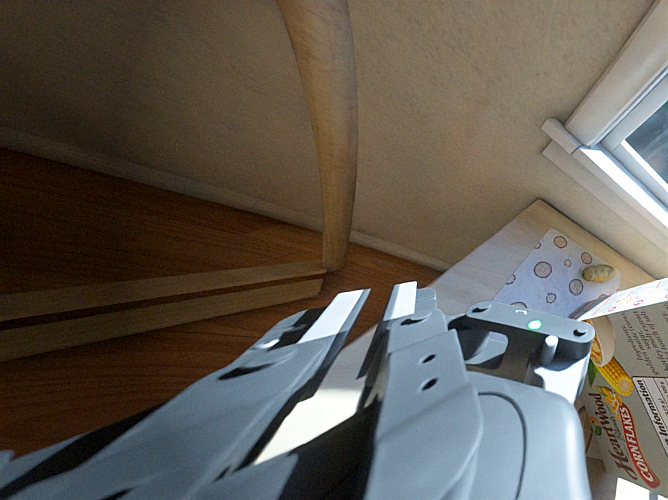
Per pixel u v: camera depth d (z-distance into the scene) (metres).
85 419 0.427
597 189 0.394
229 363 0.489
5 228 0.482
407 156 0.419
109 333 0.440
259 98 0.383
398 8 0.269
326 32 0.171
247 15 0.307
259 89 0.372
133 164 0.534
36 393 0.424
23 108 0.470
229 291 0.529
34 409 0.420
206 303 0.486
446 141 0.381
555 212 0.438
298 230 0.631
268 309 0.538
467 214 0.525
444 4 0.258
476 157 0.396
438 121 0.356
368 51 0.305
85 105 0.447
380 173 0.463
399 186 0.485
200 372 0.474
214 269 0.536
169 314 0.466
